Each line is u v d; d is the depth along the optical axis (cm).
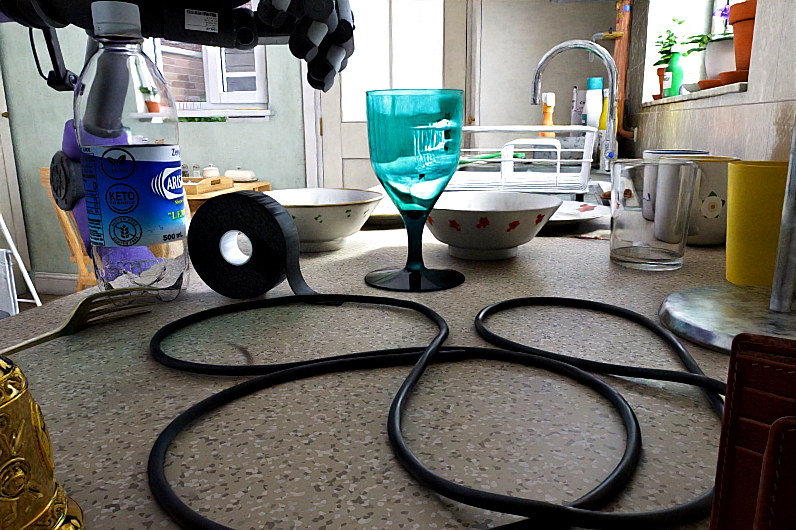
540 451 26.0
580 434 27.4
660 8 175.7
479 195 71.0
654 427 27.9
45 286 387.9
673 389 31.8
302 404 30.5
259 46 327.4
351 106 318.2
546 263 60.1
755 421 17.1
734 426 17.4
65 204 116.2
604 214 78.9
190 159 345.2
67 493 23.3
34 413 19.8
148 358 36.6
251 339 39.7
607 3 229.7
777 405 16.7
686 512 21.0
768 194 47.9
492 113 248.7
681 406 30.0
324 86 55.7
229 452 26.1
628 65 223.1
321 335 40.3
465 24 294.0
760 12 74.8
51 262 384.8
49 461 20.1
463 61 298.0
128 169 44.2
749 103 77.4
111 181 44.2
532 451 26.0
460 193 70.9
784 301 39.8
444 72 302.0
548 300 46.3
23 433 18.9
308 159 326.5
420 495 23.0
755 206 48.8
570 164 188.7
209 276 48.8
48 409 30.1
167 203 46.4
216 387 32.5
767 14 72.2
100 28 43.8
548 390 31.8
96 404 30.6
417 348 36.3
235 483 23.8
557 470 24.6
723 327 37.5
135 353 37.4
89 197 45.3
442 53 301.3
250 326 42.2
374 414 29.4
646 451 25.9
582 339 39.2
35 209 378.7
